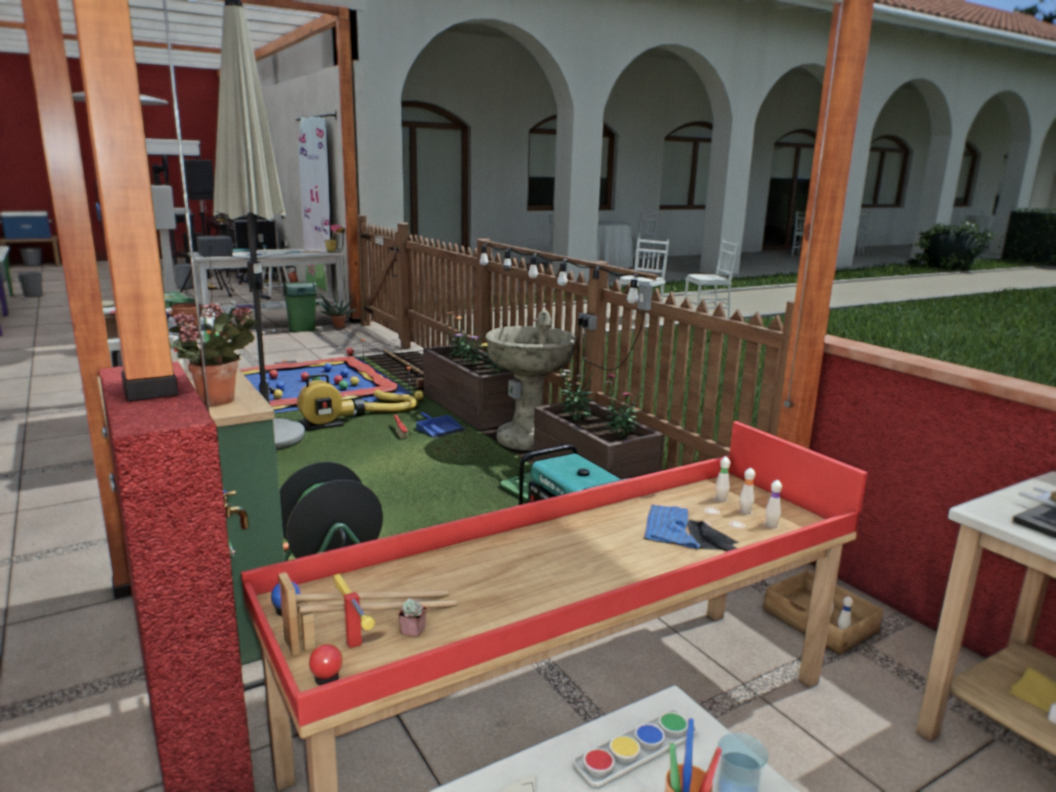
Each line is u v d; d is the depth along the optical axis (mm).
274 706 1957
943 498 2732
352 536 2897
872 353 2892
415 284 6670
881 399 2893
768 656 2660
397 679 1563
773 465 2576
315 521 2834
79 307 2579
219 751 1837
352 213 7648
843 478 2339
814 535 2224
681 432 3850
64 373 5881
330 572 2005
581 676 2529
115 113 1586
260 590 1914
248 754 1881
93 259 2563
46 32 2335
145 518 1598
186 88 12190
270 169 4065
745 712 2381
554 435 4048
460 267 5852
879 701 2447
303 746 2196
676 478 2615
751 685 2509
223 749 1841
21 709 2315
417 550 2132
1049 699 2190
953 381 2630
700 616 2889
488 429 4878
